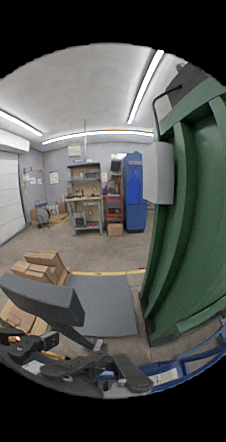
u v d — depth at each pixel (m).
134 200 2.232
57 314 0.152
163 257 0.654
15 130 1.424
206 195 0.284
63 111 1.450
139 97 1.067
